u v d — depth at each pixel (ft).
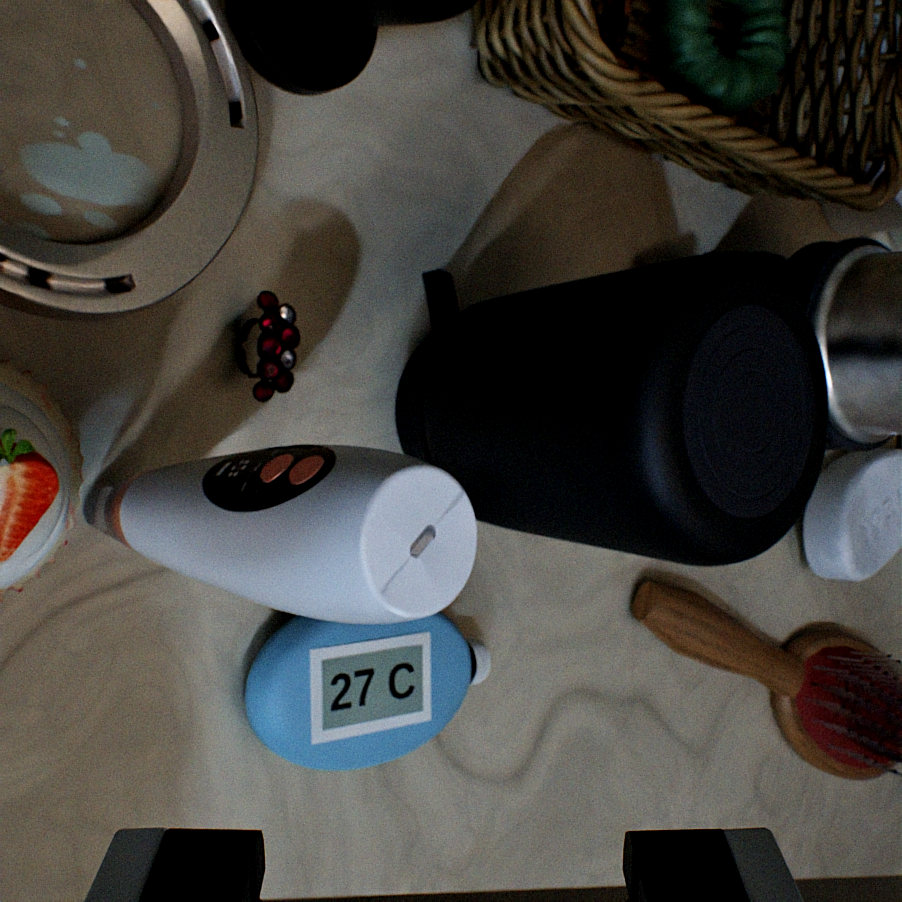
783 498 1.417
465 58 1.715
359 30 1.566
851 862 2.333
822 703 2.129
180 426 1.468
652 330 1.304
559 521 1.454
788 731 2.162
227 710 1.517
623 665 1.941
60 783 1.391
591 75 1.543
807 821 2.245
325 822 1.609
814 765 2.219
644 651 1.969
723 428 1.349
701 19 1.858
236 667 1.523
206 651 1.497
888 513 2.224
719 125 1.663
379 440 1.644
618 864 1.946
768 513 1.404
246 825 1.538
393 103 1.643
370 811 1.652
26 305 1.331
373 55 1.621
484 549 1.761
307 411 1.575
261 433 1.535
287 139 1.546
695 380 1.319
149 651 1.452
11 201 1.339
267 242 1.533
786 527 1.427
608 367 1.318
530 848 1.831
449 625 1.633
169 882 0.421
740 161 1.814
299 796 1.584
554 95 1.678
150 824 1.459
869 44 2.000
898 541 2.245
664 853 0.438
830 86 2.026
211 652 1.501
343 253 1.601
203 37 1.432
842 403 1.828
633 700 1.957
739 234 2.083
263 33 1.482
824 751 2.207
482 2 1.690
